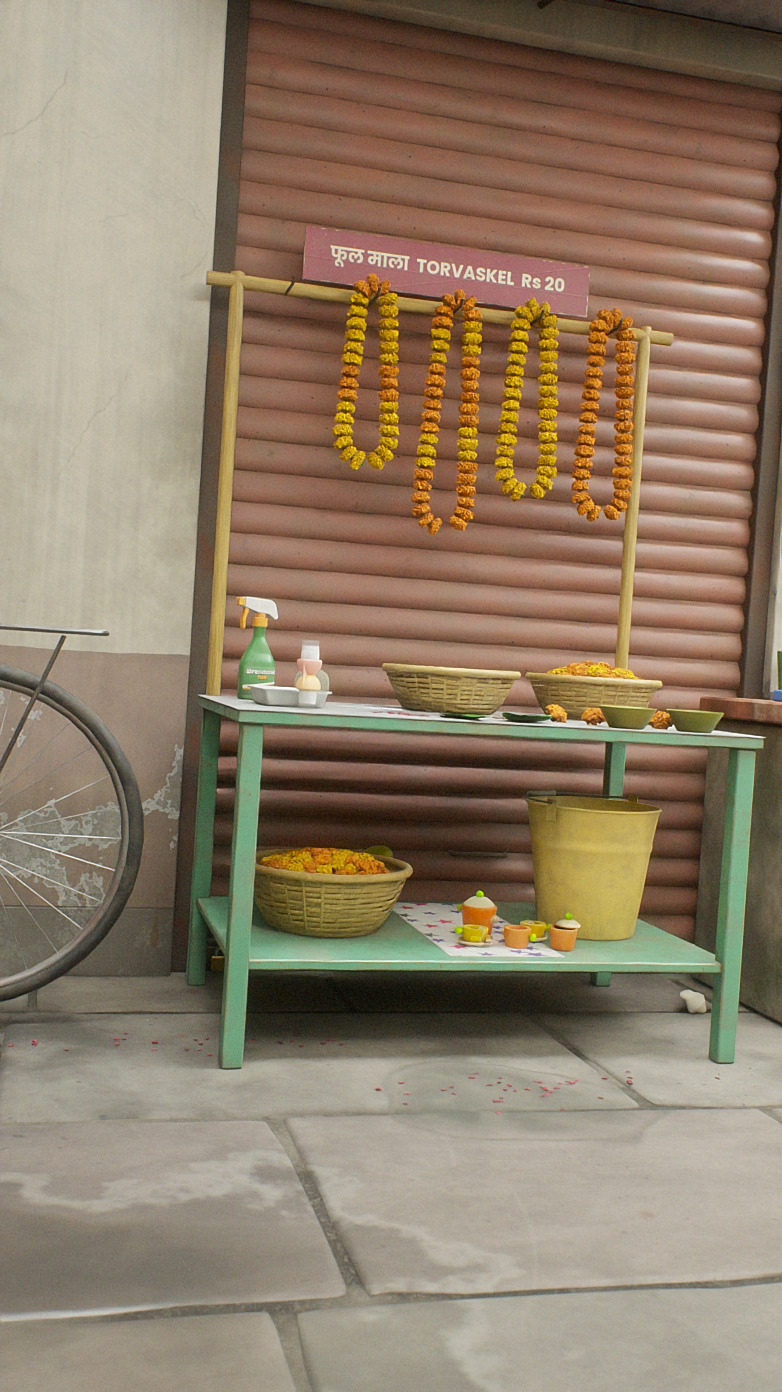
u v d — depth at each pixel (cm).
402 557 330.7
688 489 349.8
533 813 292.1
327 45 320.6
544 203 336.4
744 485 352.6
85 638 306.7
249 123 317.7
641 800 350.4
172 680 311.8
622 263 341.8
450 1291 166.1
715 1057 272.1
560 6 328.6
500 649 338.9
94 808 308.7
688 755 351.7
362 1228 181.9
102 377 305.3
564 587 341.7
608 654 346.4
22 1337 148.4
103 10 302.3
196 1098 230.1
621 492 322.0
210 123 309.0
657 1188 203.3
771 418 350.8
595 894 284.5
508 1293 167.0
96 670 307.6
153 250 307.1
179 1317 155.3
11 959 305.4
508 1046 274.6
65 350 303.1
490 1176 203.5
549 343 315.7
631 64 340.3
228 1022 246.4
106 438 306.1
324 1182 196.9
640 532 345.6
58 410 303.2
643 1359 152.4
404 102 326.0
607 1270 174.2
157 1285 162.5
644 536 346.9
